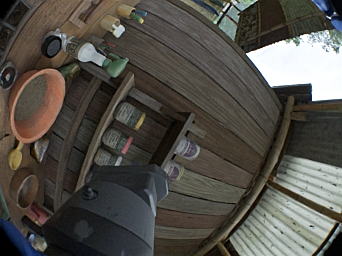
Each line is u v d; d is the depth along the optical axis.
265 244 0.524
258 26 1.701
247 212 0.991
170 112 0.555
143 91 0.625
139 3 0.533
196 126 0.659
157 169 0.160
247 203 0.925
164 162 0.486
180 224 0.809
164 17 0.595
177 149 0.522
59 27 0.195
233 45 0.753
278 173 0.885
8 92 0.109
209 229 0.934
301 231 0.288
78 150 0.552
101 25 0.395
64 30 0.227
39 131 0.275
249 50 1.891
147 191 0.112
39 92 0.259
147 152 0.667
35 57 0.173
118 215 0.060
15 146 0.183
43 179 0.446
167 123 0.681
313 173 0.529
